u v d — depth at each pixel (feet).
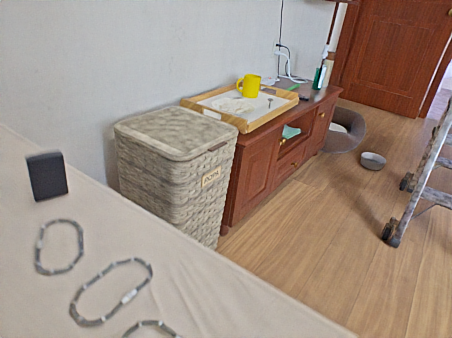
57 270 0.949
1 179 1.326
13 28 2.705
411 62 10.565
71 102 3.401
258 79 5.126
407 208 4.863
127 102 4.025
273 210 5.632
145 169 3.409
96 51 3.424
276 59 6.995
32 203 1.218
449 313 4.118
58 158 1.194
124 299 0.881
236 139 3.822
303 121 6.358
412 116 11.075
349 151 8.171
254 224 5.241
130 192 3.761
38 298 0.876
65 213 1.191
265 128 4.457
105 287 0.933
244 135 4.170
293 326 0.891
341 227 5.430
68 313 0.848
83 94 3.484
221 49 5.233
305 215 5.610
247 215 5.426
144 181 3.523
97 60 3.474
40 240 1.029
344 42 11.679
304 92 6.285
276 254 4.705
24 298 0.871
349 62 11.682
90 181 1.386
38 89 3.064
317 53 8.938
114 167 4.240
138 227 1.169
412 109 11.002
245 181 4.553
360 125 8.733
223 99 4.857
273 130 4.500
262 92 5.621
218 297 0.947
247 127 4.052
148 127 3.550
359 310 4.006
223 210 4.643
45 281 0.926
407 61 10.622
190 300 0.927
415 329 3.849
